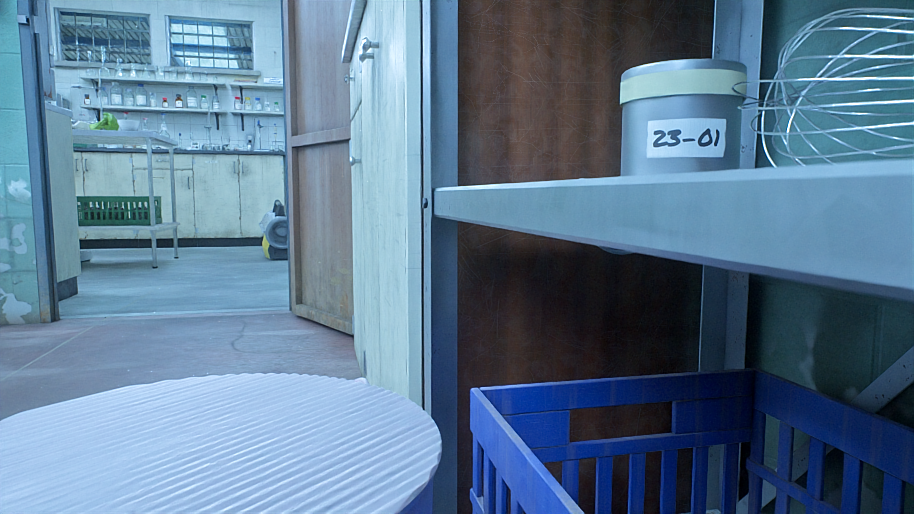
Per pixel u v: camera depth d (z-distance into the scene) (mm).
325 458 364
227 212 5743
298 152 2421
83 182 5445
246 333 2187
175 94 6133
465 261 696
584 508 764
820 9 603
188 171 5629
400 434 402
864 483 566
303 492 321
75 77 5921
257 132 6347
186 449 378
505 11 678
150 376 1670
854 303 572
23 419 426
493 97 685
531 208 325
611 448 584
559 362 736
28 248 2321
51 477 342
